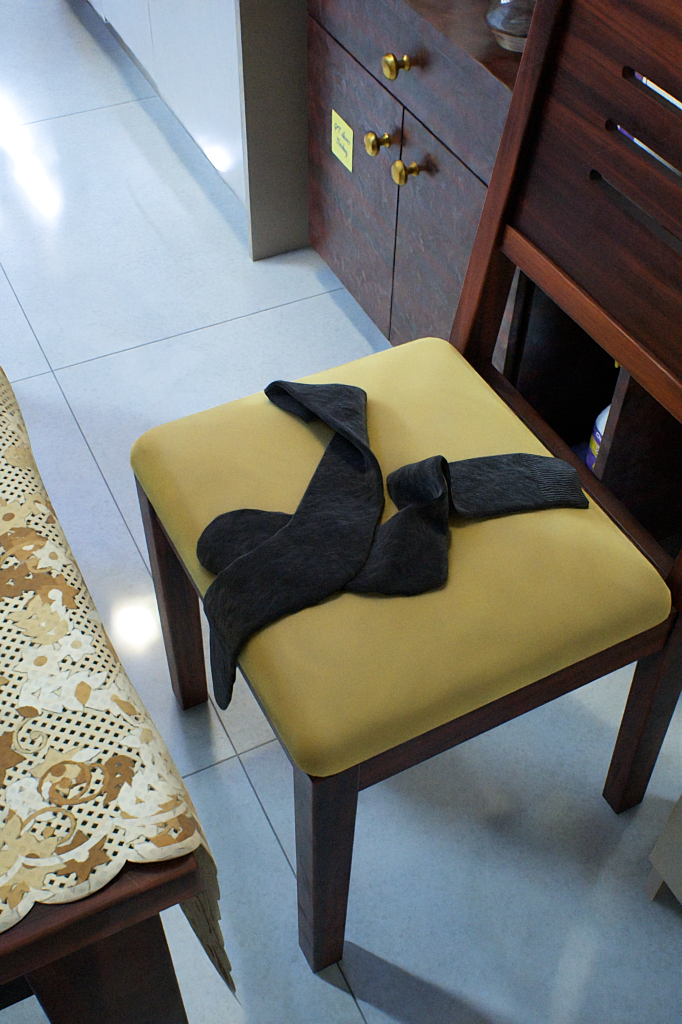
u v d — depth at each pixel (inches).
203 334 75.56
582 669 38.89
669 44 34.11
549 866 50.78
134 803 20.00
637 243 37.45
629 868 50.78
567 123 39.00
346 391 41.72
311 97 69.79
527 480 39.86
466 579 37.09
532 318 56.14
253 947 48.11
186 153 90.84
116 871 19.22
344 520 38.05
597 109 37.53
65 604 22.98
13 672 21.98
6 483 25.20
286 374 72.98
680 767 54.26
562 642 36.72
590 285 40.07
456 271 59.82
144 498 44.31
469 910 49.35
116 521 64.22
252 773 53.65
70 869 19.30
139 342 74.89
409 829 51.86
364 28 60.37
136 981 23.70
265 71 71.07
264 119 73.44
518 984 47.27
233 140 76.30
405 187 62.07
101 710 21.30
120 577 61.49
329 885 41.05
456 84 53.65
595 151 38.12
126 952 22.45
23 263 80.54
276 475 40.07
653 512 57.99
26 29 104.86
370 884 50.07
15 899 18.96
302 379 44.80
